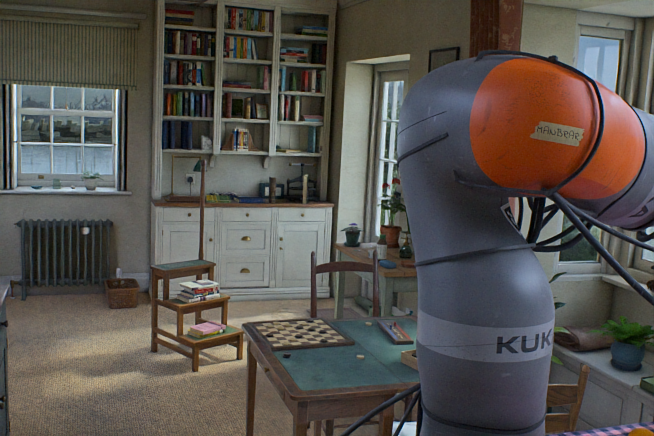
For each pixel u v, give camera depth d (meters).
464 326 0.667
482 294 0.665
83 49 5.895
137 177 6.256
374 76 6.301
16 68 5.753
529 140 0.606
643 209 0.775
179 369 4.587
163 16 5.881
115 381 4.329
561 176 0.620
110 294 5.808
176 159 6.338
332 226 6.571
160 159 6.057
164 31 5.943
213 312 5.893
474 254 0.674
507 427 0.725
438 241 0.698
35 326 5.278
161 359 4.748
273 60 6.228
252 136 6.507
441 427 0.765
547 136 0.601
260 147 6.547
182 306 4.609
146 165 6.264
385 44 5.413
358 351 2.914
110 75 5.992
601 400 3.710
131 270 6.366
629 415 3.508
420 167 0.708
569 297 4.193
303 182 6.268
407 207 0.738
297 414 2.466
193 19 5.990
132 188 6.257
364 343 3.019
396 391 2.540
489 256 0.678
